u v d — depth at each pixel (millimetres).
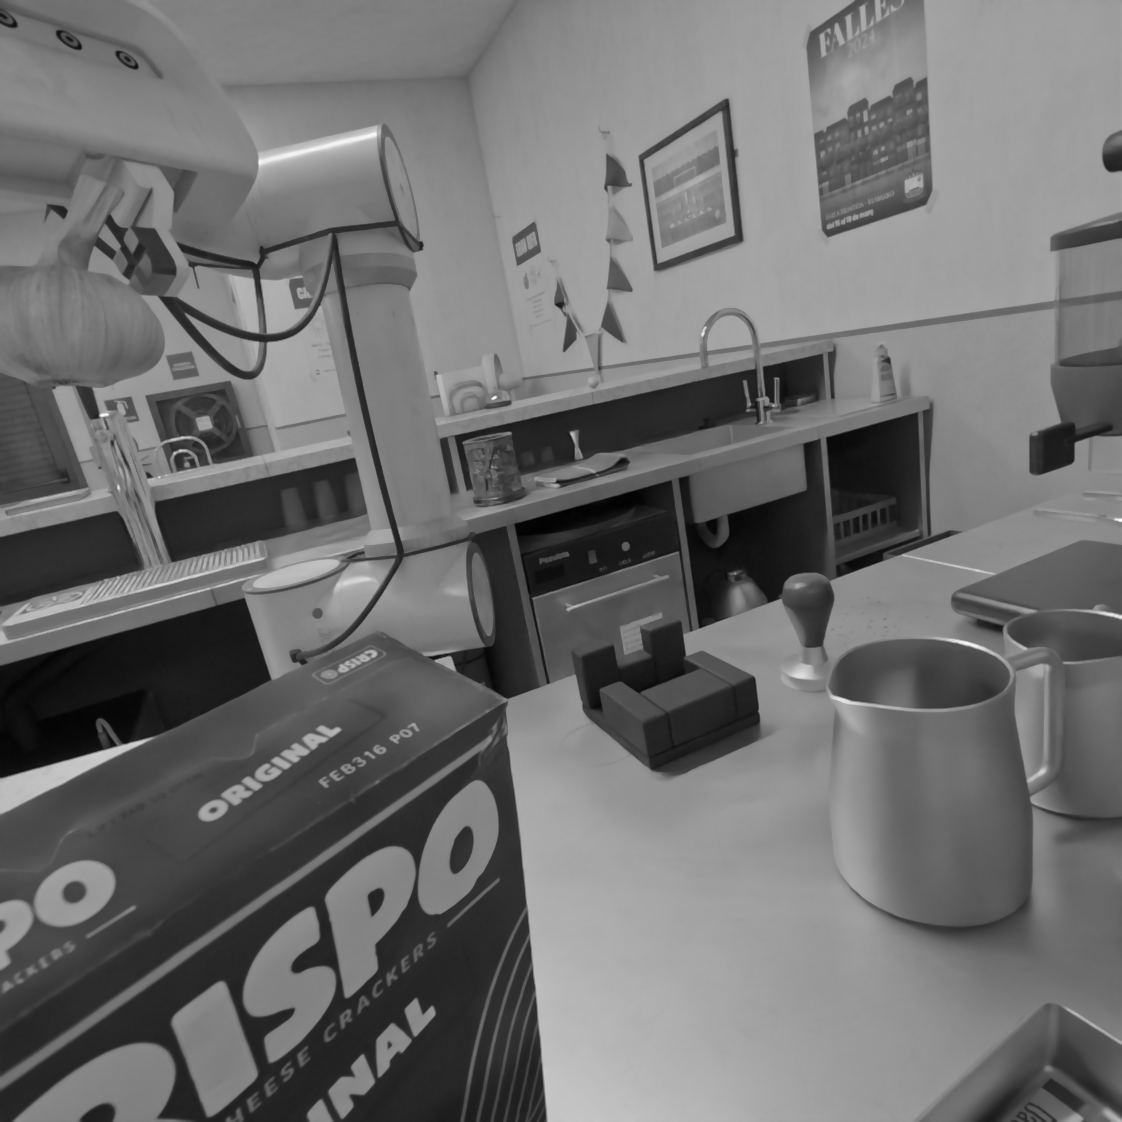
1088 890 348
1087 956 315
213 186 295
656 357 3457
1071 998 299
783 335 2648
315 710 190
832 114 2198
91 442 5856
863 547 2217
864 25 2024
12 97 228
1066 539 788
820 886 381
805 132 2309
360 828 159
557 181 3857
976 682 367
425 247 4620
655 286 3301
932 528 2287
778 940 353
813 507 2142
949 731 316
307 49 3793
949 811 324
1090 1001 296
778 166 2449
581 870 427
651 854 429
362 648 220
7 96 227
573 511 2116
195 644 1988
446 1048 208
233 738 181
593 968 358
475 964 212
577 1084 303
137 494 1598
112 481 1580
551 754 558
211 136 289
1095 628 417
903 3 1907
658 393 2424
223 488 1943
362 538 1645
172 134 273
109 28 274
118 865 144
